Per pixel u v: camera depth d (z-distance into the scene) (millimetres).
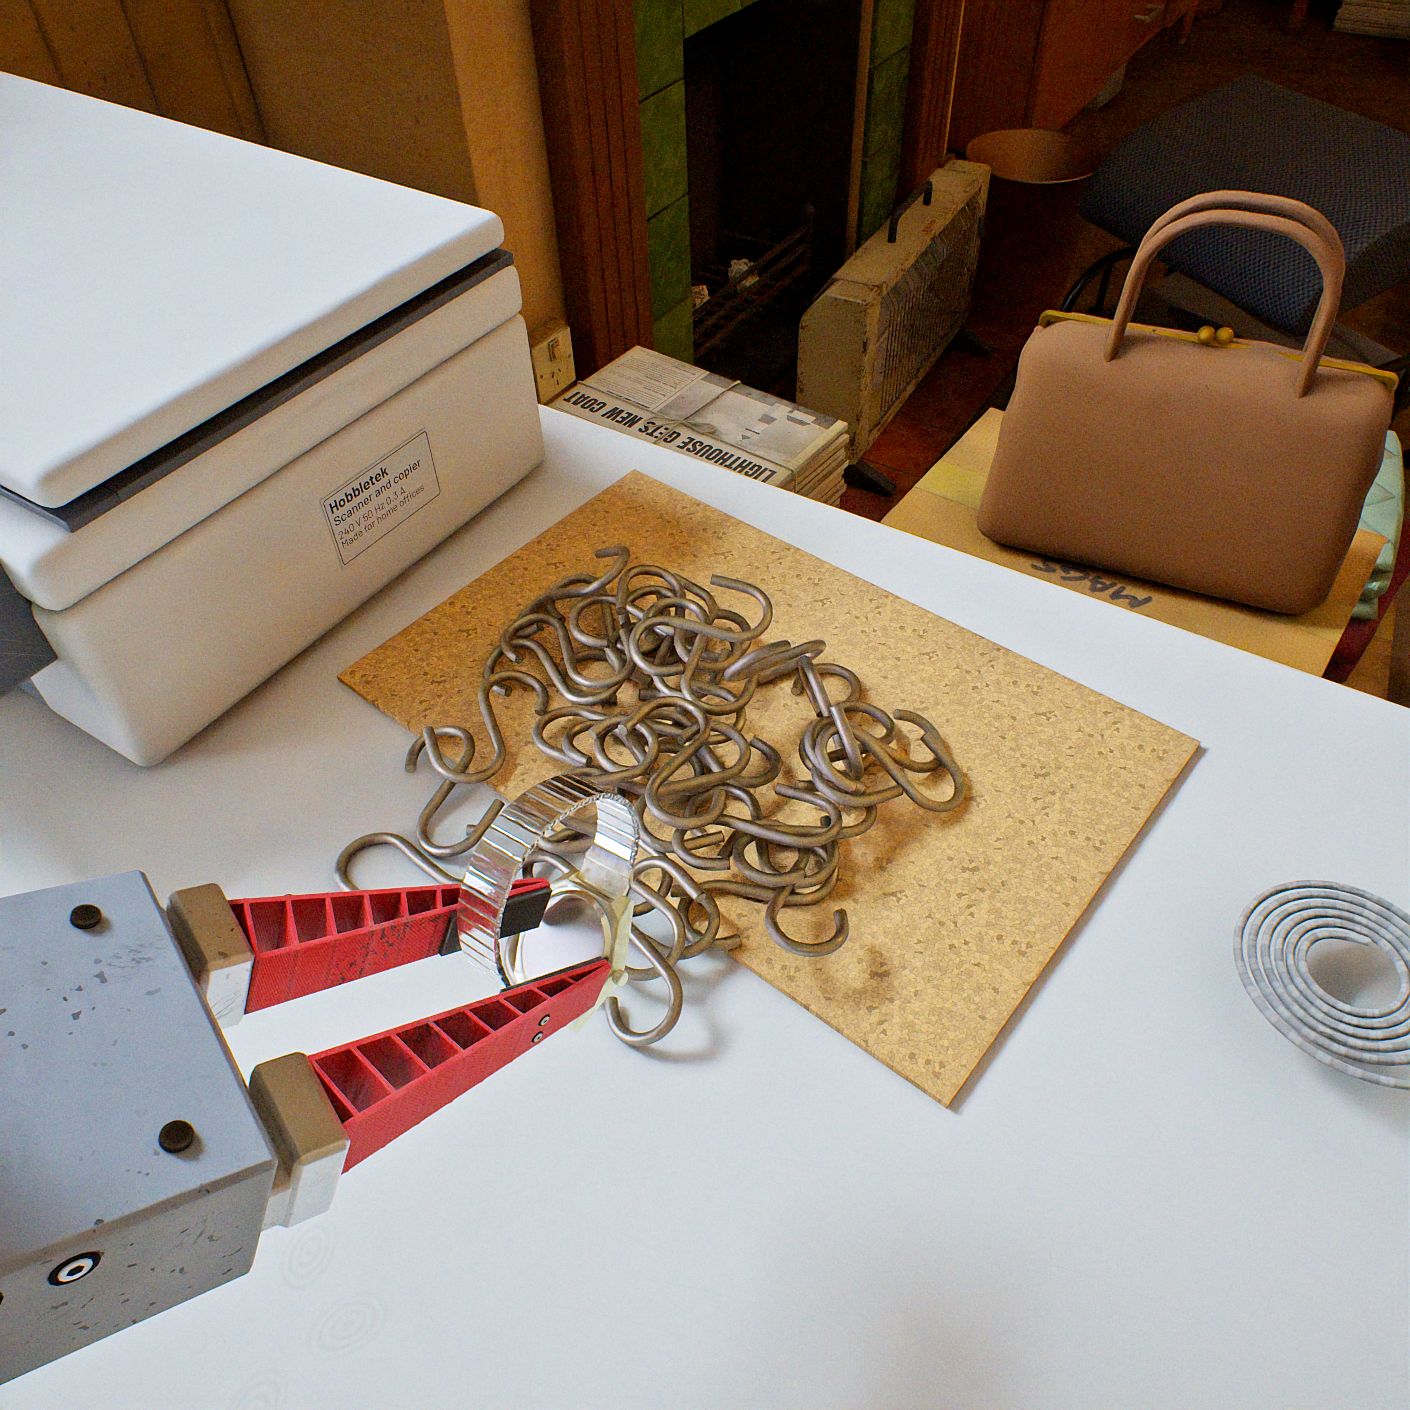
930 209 1816
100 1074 218
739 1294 351
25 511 430
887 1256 358
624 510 620
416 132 1262
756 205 2211
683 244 1640
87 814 488
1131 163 1695
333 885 460
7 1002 223
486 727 512
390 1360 341
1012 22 2193
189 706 496
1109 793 479
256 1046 412
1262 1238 359
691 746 464
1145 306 1952
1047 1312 346
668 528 609
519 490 641
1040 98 2283
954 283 1924
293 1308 352
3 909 239
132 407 431
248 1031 416
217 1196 210
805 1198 371
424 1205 372
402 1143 386
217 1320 350
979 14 2216
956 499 988
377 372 512
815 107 2020
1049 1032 409
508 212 1324
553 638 552
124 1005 231
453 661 542
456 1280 356
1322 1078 395
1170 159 1661
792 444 1108
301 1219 240
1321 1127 383
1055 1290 350
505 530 616
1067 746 497
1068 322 824
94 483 420
